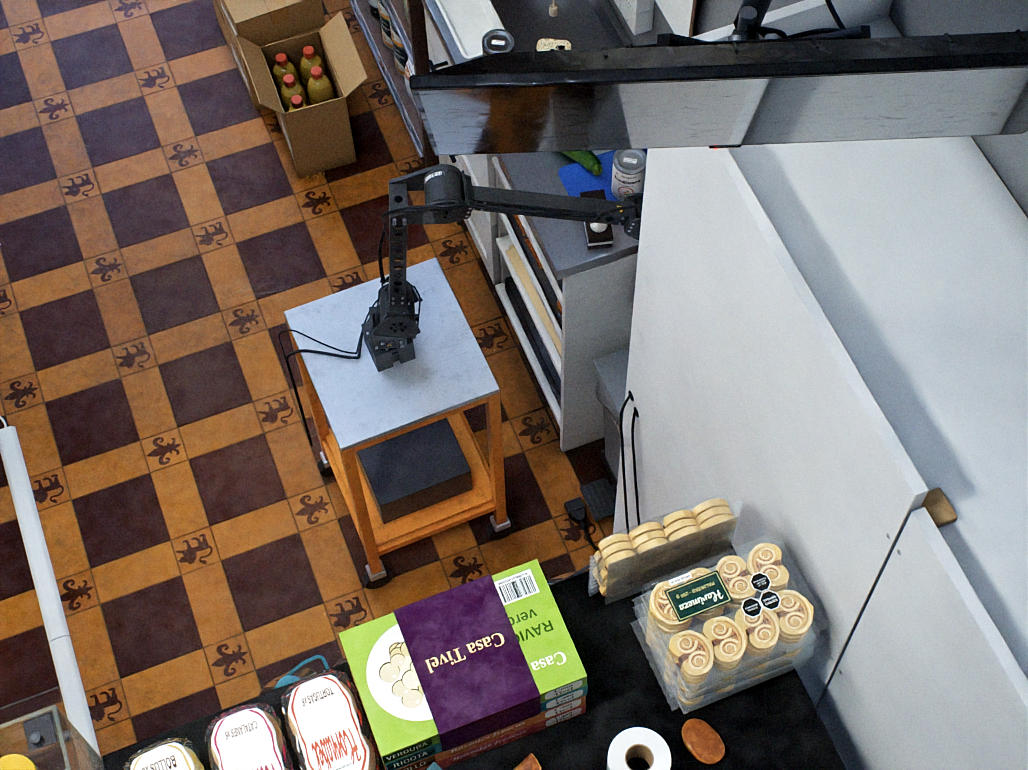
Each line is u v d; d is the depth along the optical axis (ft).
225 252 14.122
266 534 12.727
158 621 12.375
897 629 6.697
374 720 7.097
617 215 9.426
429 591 12.448
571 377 11.979
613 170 10.701
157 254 14.126
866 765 7.773
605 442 12.622
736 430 7.913
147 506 12.876
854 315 6.676
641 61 5.079
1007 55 5.006
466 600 7.369
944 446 6.357
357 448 10.407
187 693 12.079
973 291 6.722
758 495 7.930
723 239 7.115
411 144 14.694
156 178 14.551
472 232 13.638
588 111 5.510
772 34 5.601
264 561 12.609
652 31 10.856
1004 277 6.754
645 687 7.714
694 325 7.996
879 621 6.876
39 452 13.147
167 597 12.474
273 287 13.924
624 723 7.627
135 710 12.023
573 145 6.258
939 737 6.665
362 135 14.758
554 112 5.507
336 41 14.023
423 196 14.391
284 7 14.062
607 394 11.573
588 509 12.776
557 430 13.141
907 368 6.541
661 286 8.335
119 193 14.473
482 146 6.211
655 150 7.643
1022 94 5.505
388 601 12.413
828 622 7.545
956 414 6.428
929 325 6.643
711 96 5.308
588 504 12.663
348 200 14.385
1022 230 6.873
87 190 14.496
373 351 10.423
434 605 7.360
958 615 6.014
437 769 6.907
